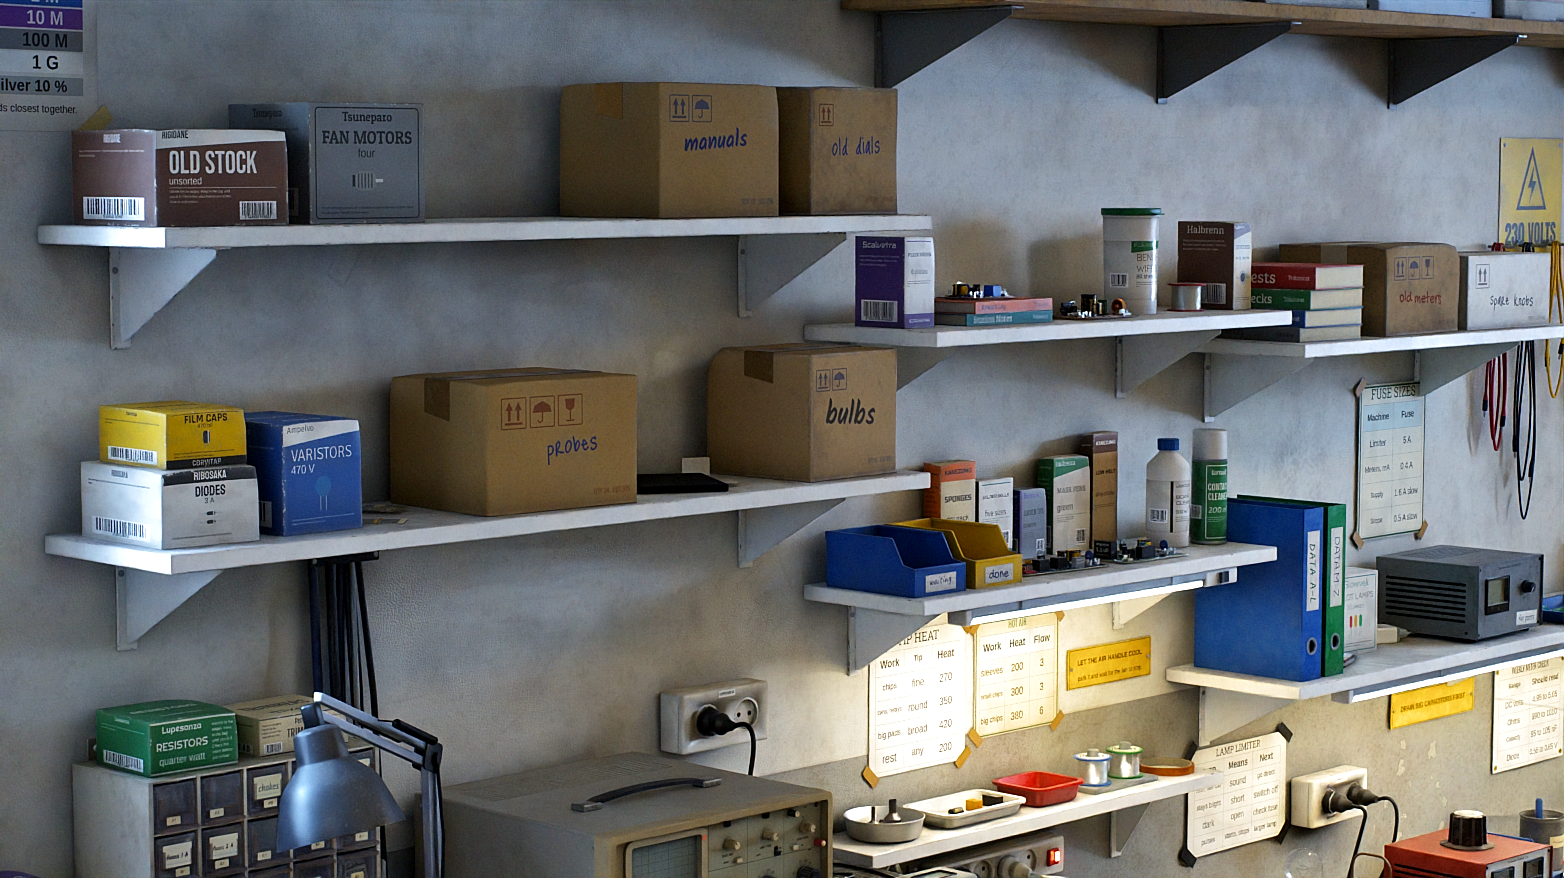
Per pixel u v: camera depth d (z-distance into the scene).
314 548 3.152
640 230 3.453
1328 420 4.887
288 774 3.254
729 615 3.935
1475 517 5.227
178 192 3.048
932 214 4.167
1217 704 4.674
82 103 3.191
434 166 3.537
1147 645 4.576
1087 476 4.375
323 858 3.316
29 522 3.180
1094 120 4.407
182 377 3.305
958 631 4.261
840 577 3.993
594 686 3.773
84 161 3.130
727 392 3.797
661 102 3.498
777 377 3.738
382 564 3.520
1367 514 4.977
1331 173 4.847
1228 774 4.745
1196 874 4.710
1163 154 4.529
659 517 3.504
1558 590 5.445
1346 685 4.530
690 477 3.685
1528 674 5.380
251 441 3.200
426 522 3.304
